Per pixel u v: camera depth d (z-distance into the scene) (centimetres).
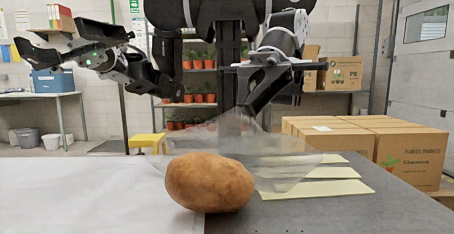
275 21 41.7
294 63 35.6
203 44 356.2
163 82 63.3
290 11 41.1
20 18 348.7
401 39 289.6
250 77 36.4
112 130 383.3
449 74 227.8
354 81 321.6
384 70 335.8
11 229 25.4
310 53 313.6
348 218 26.5
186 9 57.6
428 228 24.5
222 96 63.8
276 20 41.6
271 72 34.9
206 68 327.9
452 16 222.9
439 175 171.8
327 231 24.4
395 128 178.6
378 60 348.5
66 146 330.6
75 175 39.0
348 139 166.8
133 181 36.5
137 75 56.7
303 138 170.3
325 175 37.0
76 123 381.0
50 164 44.0
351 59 315.7
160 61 66.6
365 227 24.9
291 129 201.0
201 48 357.3
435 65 243.0
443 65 234.0
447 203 169.7
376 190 32.5
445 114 232.5
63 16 325.2
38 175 39.2
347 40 354.5
